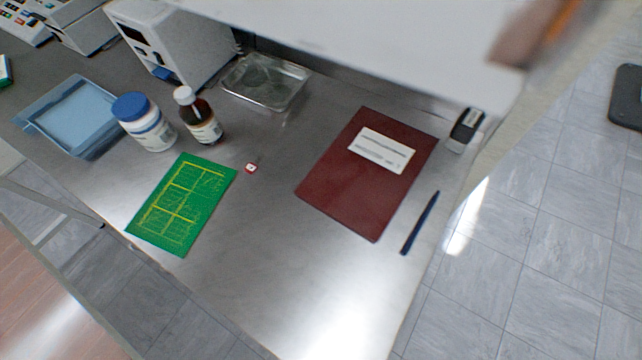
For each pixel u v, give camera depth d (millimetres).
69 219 1356
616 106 1606
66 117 638
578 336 1124
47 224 1573
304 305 424
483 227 1366
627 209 1352
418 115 583
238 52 583
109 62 757
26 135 648
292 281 443
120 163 586
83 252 1473
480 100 205
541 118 1650
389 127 552
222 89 670
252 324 417
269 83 662
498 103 199
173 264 472
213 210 515
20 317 575
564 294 1199
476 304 1208
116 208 534
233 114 627
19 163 1795
